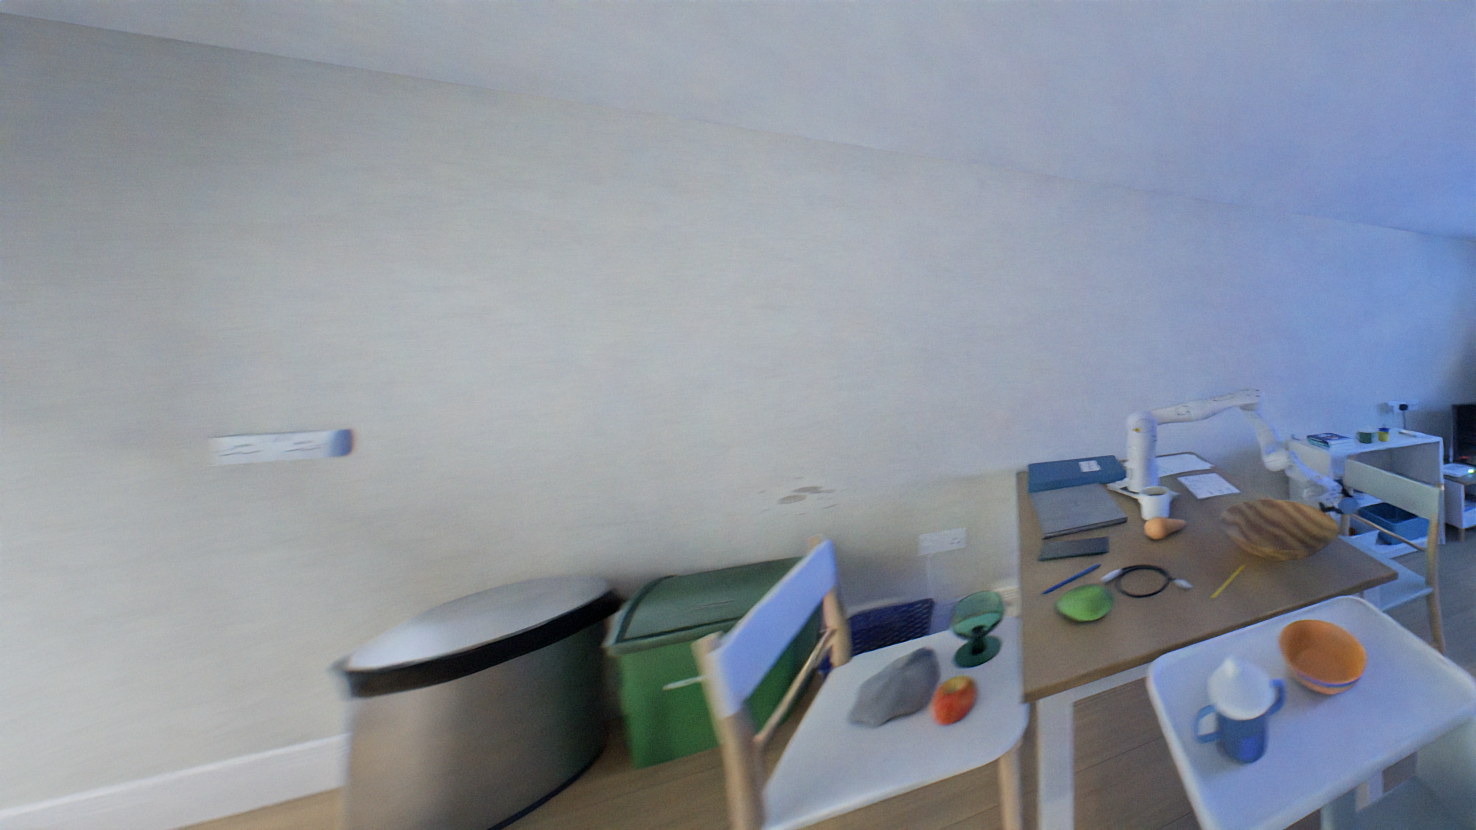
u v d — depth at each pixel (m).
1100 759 1.013
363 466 0.994
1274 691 0.558
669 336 1.211
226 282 0.928
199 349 0.913
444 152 1.054
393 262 1.019
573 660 0.969
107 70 0.878
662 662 1.003
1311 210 2.114
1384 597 1.120
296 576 0.954
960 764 0.679
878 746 0.710
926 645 0.950
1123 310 1.771
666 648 1.004
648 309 1.195
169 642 0.890
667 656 1.006
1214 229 1.962
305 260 0.969
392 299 1.017
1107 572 0.871
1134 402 1.781
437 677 0.820
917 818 0.889
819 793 0.635
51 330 0.848
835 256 1.374
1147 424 1.303
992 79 1.065
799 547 1.318
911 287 1.459
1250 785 0.439
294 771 0.937
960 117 1.240
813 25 0.883
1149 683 0.564
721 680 0.571
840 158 1.386
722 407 1.253
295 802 0.928
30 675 0.831
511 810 0.883
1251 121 1.272
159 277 0.896
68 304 0.855
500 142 1.092
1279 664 0.605
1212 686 0.489
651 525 1.187
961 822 0.880
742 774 0.578
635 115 1.194
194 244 0.913
